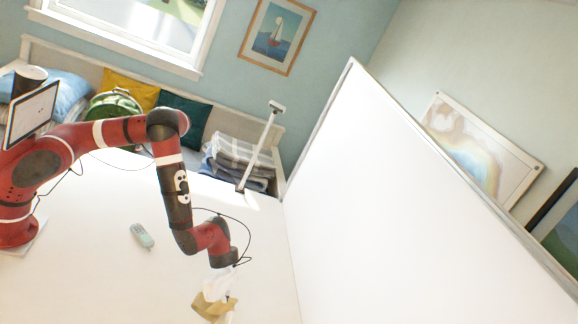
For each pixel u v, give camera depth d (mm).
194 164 3079
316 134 2251
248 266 1827
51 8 2974
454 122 2113
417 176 1261
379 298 1241
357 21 3214
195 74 3231
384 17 3228
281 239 2111
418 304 1076
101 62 3058
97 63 3022
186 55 3273
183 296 1532
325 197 1860
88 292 1378
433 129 2257
